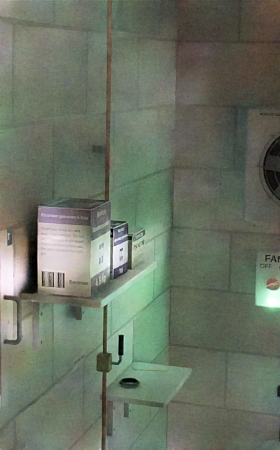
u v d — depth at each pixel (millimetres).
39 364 2194
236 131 3179
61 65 2194
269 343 3263
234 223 3232
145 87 2868
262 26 3093
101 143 2509
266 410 3306
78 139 2338
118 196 2685
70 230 1999
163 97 3074
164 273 3249
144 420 3132
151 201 3024
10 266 1983
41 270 2034
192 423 3403
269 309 3243
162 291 3243
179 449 3437
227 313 3293
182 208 3282
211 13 3139
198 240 3283
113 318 2721
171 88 3163
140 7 2760
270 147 2906
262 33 3096
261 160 2922
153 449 3275
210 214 3254
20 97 1984
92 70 2401
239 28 3119
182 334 3359
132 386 2681
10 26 1911
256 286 3180
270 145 2905
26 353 2114
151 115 2953
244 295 3263
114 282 2154
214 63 3163
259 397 3307
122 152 2692
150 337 3130
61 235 2006
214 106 3189
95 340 2578
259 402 3310
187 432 3415
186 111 3221
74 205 2030
